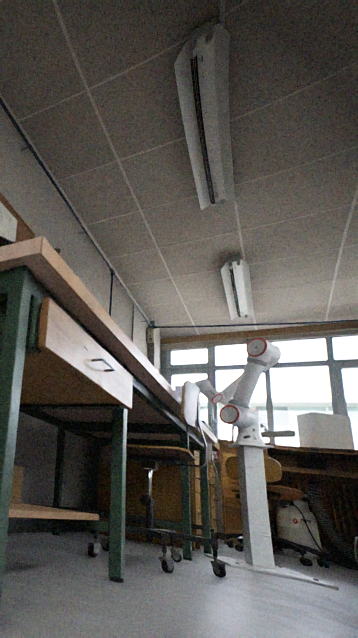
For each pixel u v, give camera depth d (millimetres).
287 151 2873
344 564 4547
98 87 2534
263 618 1211
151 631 888
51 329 968
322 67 2440
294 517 4357
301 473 4115
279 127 2719
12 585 1125
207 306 4973
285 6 2211
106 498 3347
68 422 2879
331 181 3101
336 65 2440
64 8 2201
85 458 3516
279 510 4473
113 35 2286
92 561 1753
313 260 3960
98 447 3414
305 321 5110
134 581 1426
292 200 3269
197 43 2248
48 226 3151
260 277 4287
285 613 1349
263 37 2300
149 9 2189
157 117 2683
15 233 2704
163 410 2033
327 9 2243
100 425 2757
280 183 3119
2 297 992
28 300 956
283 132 2750
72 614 925
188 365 5776
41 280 1018
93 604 1037
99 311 1185
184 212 3473
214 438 2971
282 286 4415
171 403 2063
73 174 3187
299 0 2201
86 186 3292
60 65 2439
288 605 1494
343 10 2257
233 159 2942
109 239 3907
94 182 3244
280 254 3901
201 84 2421
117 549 1391
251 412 2669
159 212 3498
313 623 1311
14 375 887
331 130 2751
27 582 1185
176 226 3648
